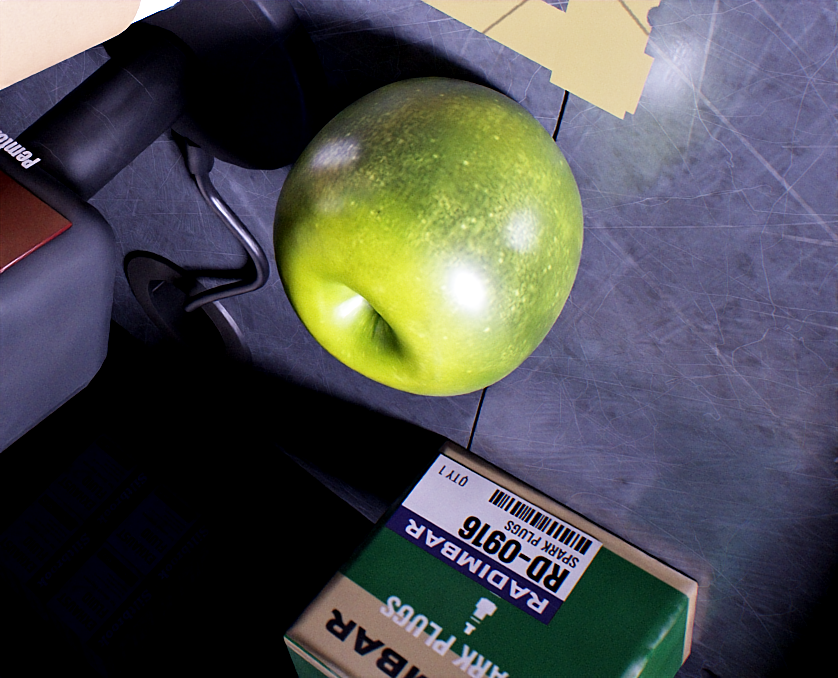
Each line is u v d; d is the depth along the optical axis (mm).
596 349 351
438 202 275
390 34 328
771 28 242
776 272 282
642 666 376
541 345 369
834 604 346
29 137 361
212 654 3573
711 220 287
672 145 281
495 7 293
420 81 306
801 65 243
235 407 585
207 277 513
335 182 290
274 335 502
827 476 314
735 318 302
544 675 381
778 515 339
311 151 305
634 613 387
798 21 237
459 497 431
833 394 294
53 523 3520
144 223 524
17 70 311
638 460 371
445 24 310
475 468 438
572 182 294
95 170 362
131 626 3327
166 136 459
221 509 3402
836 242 264
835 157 251
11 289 310
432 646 397
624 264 319
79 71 477
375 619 408
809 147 254
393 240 277
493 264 274
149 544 3460
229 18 359
